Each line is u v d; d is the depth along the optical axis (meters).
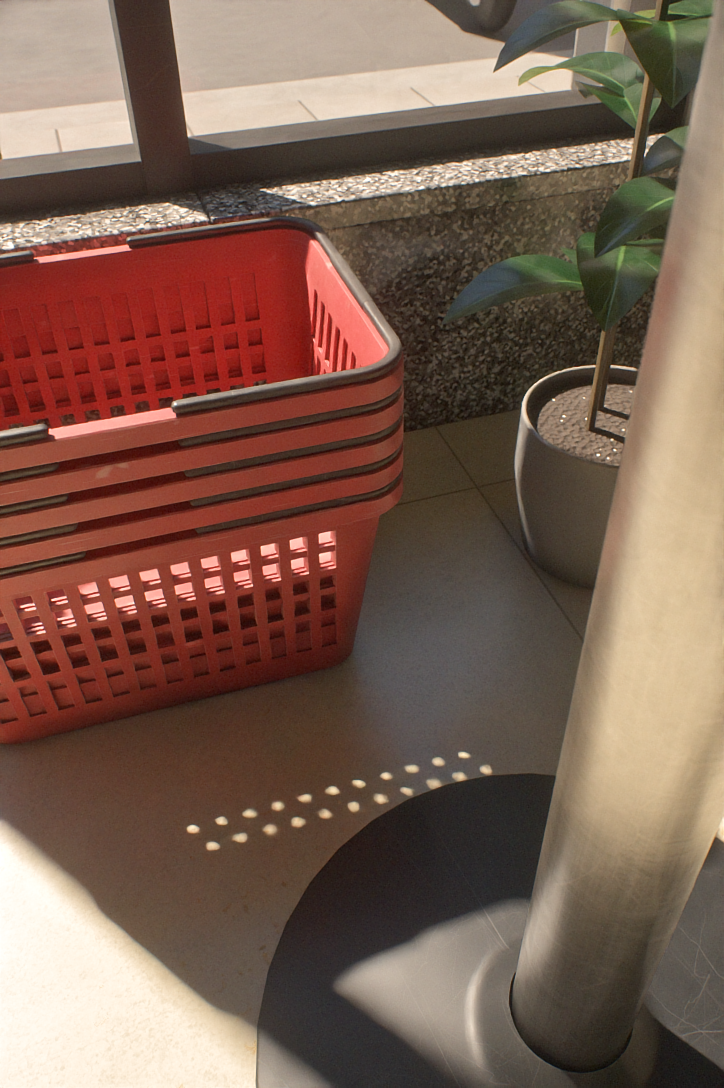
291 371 0.917
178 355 0.893
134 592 0.721
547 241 1.067
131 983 0.661
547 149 1.012
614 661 0.347
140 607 0.736
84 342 0.850
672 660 0.324
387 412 0.665
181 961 0.672
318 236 0.813
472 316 1.100
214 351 0.896
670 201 0.703
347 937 0.671
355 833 0.748
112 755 0.812
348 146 0.966
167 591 0.731
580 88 0.798
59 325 0.836
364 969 0.651
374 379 0.642
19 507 0.620
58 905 0.707
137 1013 0.645
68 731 0.829
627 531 0.314
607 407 0.928
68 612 0.793
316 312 0.847
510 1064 0.583
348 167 0.981
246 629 0.797
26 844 0.747
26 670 0.765
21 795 0.782
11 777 0.797
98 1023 0.640
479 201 0.959
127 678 0.798
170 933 0.688
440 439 1.168
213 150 0.930
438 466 1.125
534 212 1.038
